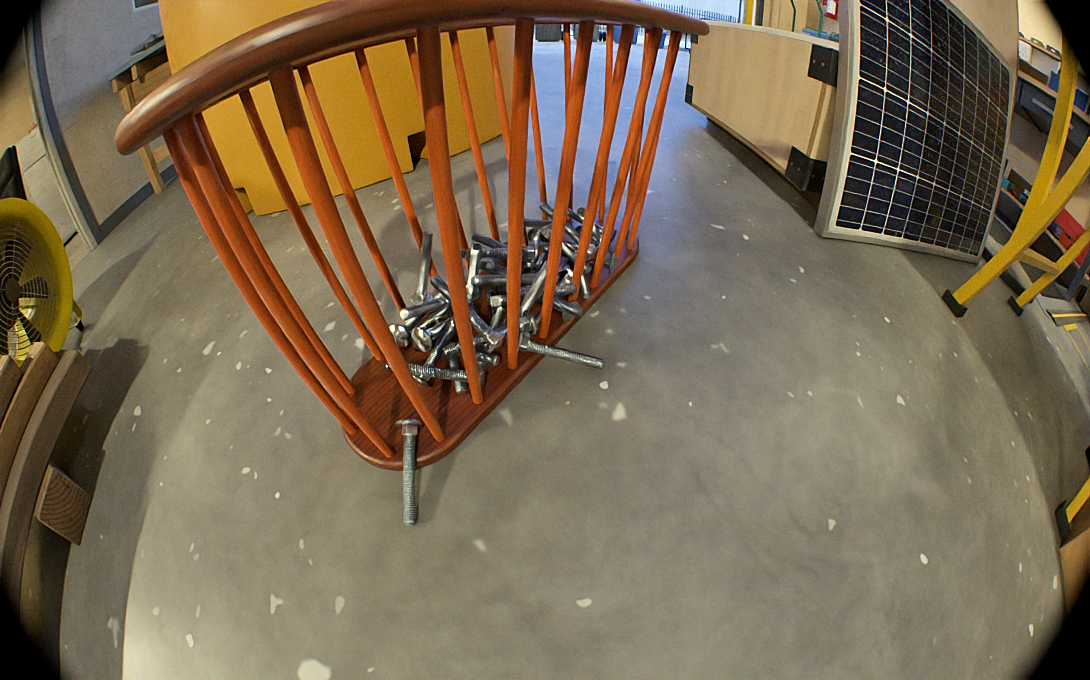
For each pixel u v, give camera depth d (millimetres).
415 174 647
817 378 296
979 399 238
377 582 195
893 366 295
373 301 147
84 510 153
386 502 237
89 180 720
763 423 270
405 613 182
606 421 283
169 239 633
